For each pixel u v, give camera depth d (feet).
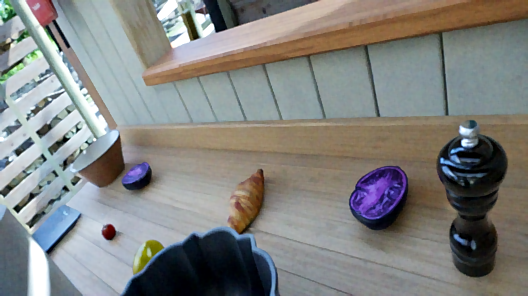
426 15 1.179
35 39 8.020
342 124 1.753
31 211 9.395
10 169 8.944
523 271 1.056
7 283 1.245
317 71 1.722
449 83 1.359
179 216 2.208
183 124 2.787
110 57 2.943
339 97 1.731
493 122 1.290
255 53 1.771
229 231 1.327
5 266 1.244
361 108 1.688
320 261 1.452
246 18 5.138
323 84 1.745
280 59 1.695
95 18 2.724
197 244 1.440
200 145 2.759
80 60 3.351
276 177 2.033
